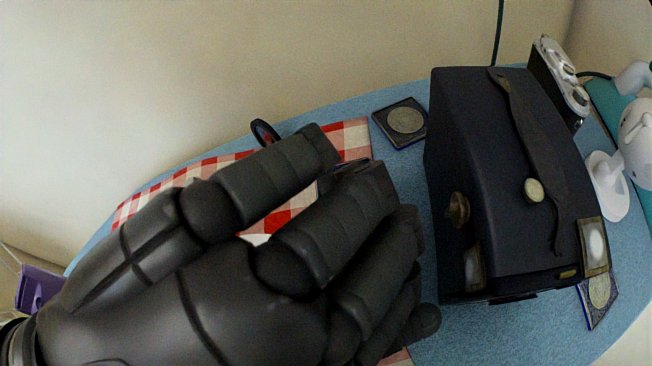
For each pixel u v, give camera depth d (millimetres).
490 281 62
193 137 393
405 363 130
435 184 148
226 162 293
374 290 53
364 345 58
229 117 364
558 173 53
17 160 329
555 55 92
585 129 104
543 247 51
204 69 281
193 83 298
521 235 58
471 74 93
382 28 236
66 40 178
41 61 184
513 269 56
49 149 337
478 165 76
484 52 236
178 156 431
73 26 166
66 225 644
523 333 96
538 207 57
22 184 405
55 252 916
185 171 324
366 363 56
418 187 183
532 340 89
